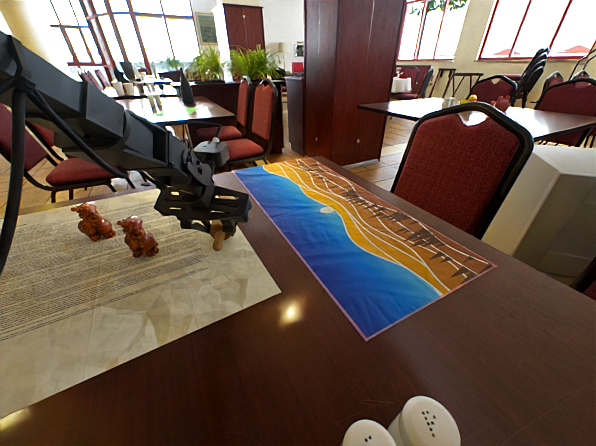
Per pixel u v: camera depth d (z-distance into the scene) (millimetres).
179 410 259
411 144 998
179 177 343
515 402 265
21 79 129
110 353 309
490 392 273
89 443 238
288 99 3217
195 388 276
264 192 687
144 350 312
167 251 474
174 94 2777
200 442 237
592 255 862
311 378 284
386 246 485
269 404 263
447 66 6528
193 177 324
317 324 342
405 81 4947
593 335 330
